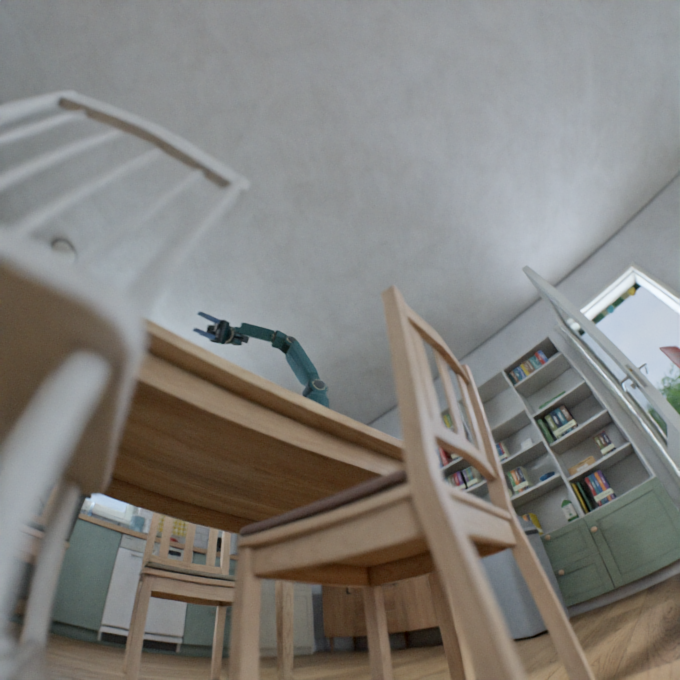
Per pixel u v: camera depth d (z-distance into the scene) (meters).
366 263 2.675
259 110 1.834
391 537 0.361
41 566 0.261
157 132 0.413
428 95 1.805
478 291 2.916
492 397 2.900
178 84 1.643
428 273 2.766
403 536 0.351
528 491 1.941
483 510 0.461
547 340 2.454
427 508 0.347
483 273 2.787
